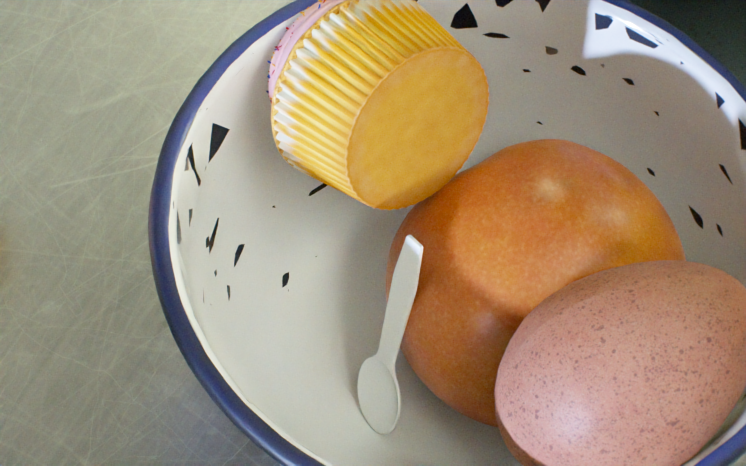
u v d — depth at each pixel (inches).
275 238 26.47
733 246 25.73
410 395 26.24
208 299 24.97
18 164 27.65
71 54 28.67
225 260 25.62
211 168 25.18
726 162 25.73
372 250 27.27
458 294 24.07
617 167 24.93
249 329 25.68
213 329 24.78
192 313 23.13
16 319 26.41
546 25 26.37
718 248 25.97
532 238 23.97
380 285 27.09
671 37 25.72
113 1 29.22
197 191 24.84
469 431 26.06
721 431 23.58
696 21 43.28
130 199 27.51
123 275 26.89
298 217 26.74
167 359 26.30
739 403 23.99
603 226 24.12
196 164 24.67
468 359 24.13
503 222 24.10
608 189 24.45
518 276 23.87
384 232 27.35
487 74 26.98
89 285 26.77
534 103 27.11
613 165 24.91
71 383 26.00
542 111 27.14
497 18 26.40
